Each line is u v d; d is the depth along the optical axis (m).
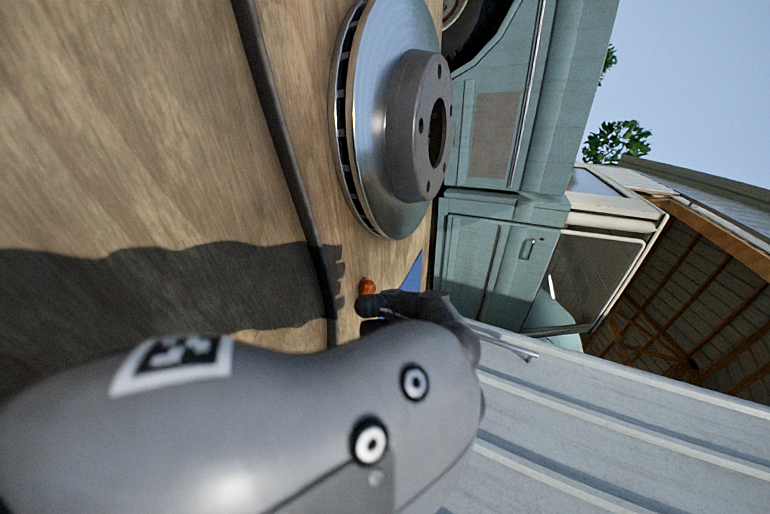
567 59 0.879
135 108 0.081
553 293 5.924
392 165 0.236
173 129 0.094
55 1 0.053
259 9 0.111
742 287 2.649
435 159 0.364
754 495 0.399
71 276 0.075
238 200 0.132
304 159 0.170
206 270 0.124
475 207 1.457
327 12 0.150
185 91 0.094
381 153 0.220
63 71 0.060
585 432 0.594
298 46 0.139
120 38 0.070
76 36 0.060
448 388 0.052
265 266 0.161
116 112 0.076
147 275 0.098
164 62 0.084
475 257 1.617
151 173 0.091
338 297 0.260
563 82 0.928
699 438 0.529
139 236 0.093
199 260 0.119
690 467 0.479
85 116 0.068
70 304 0.075
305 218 0.176
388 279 0.390
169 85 0.088
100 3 0.062
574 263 2.137
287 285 0.185
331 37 0.160
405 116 0.206
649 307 4.176
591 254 1.799
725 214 1.980
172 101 0.091
